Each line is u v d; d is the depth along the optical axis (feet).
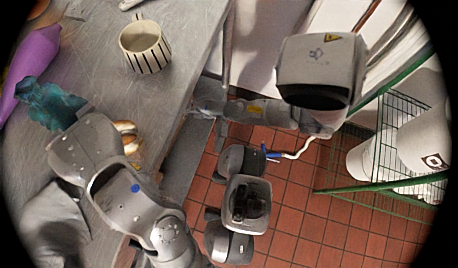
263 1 2.277
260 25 2.627
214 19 1.473
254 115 1.421
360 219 3.799
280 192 3.954
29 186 1.079
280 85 0.545
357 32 2.101
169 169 3.342
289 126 1.279
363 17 1.935
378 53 2.146
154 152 1.162
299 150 4.157
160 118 1.226
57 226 1.012
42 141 1.168
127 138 1.038
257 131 4.329
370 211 3.845
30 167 1.115
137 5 1.518
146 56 1.122
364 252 3.602
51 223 1.009
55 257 0.883
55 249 0.906
